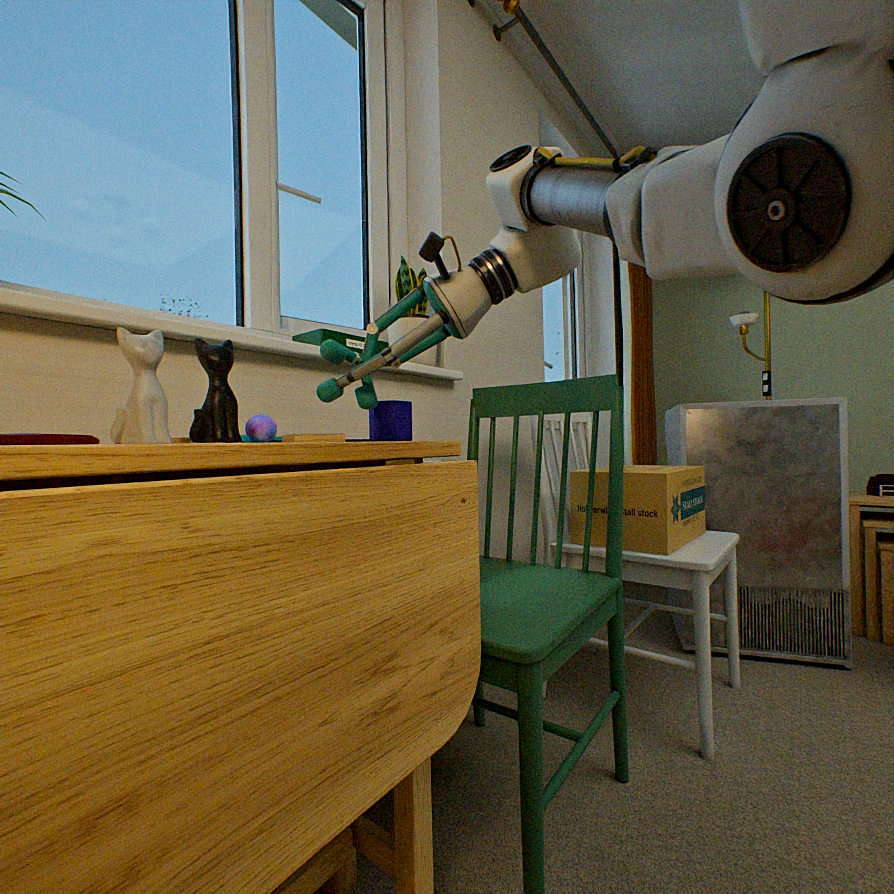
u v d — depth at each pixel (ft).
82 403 2.229
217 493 1.208
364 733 1.591
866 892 2.515
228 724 1.220
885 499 5.651
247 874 1.257
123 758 1.034
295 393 3.173
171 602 1.115
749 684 4.596
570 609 2.591
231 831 1.223
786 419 4.944
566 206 1.326
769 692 4.445
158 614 1.092
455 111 4.669
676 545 3.910
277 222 3.800
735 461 5.094
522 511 5.637
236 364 2.843
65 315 2.085
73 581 0.967
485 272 1.729
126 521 1.043
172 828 1.112
